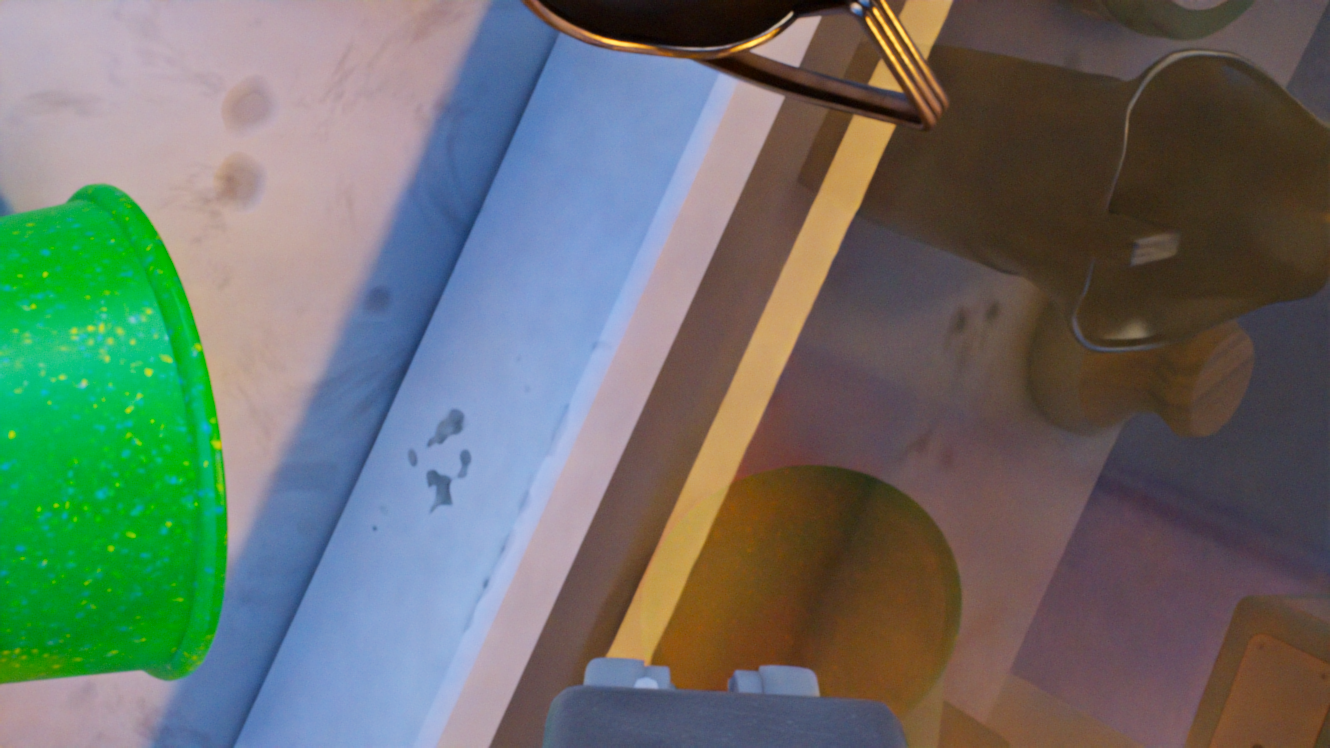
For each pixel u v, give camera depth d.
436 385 0.376
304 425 0.371
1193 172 1.390
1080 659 1.819
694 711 0.151
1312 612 1.694
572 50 0.376
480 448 0.362
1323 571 1.698
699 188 0.351
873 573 1.993
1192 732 1.733
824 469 1.939
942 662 1.913
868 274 1.553
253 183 0.342
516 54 0.378
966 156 1.522
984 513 1.928
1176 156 1.402
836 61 0.368
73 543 0.253
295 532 0.380
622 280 0.350
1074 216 1.443
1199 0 1.427
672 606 0.392
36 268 0.261
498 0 0.370
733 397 0.382
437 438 0.371
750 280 0.373
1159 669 1.767
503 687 0.361
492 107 0.378
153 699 0.369
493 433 0.361
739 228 0.364
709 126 0.349
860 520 2.022
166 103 0.324
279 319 0.358
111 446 0.253
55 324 0.255
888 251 1.546
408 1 0.354
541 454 0.351
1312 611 1.694
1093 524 1.848
